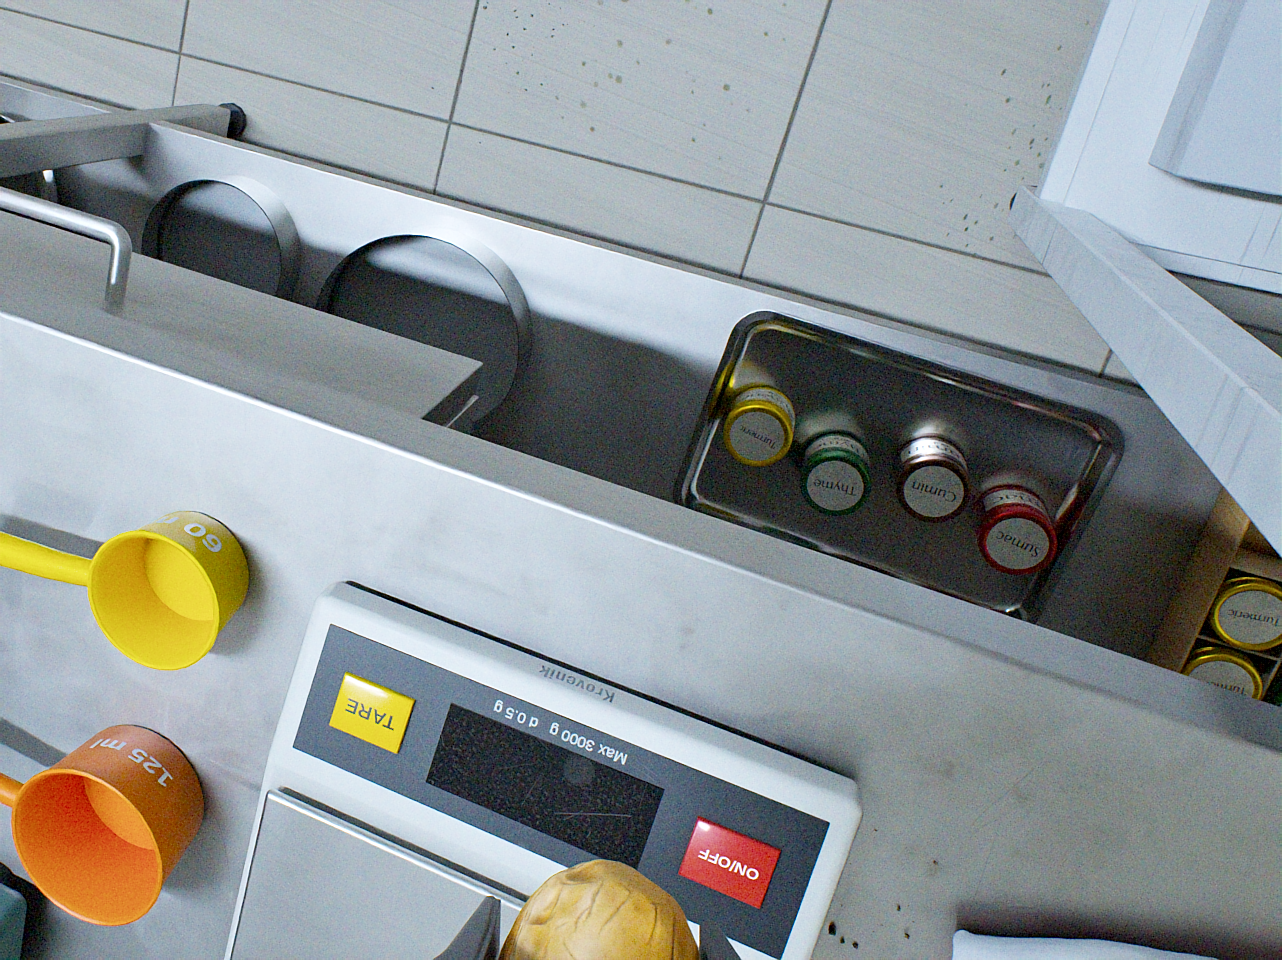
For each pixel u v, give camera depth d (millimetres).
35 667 521
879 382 1003
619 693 412
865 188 1172
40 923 560
